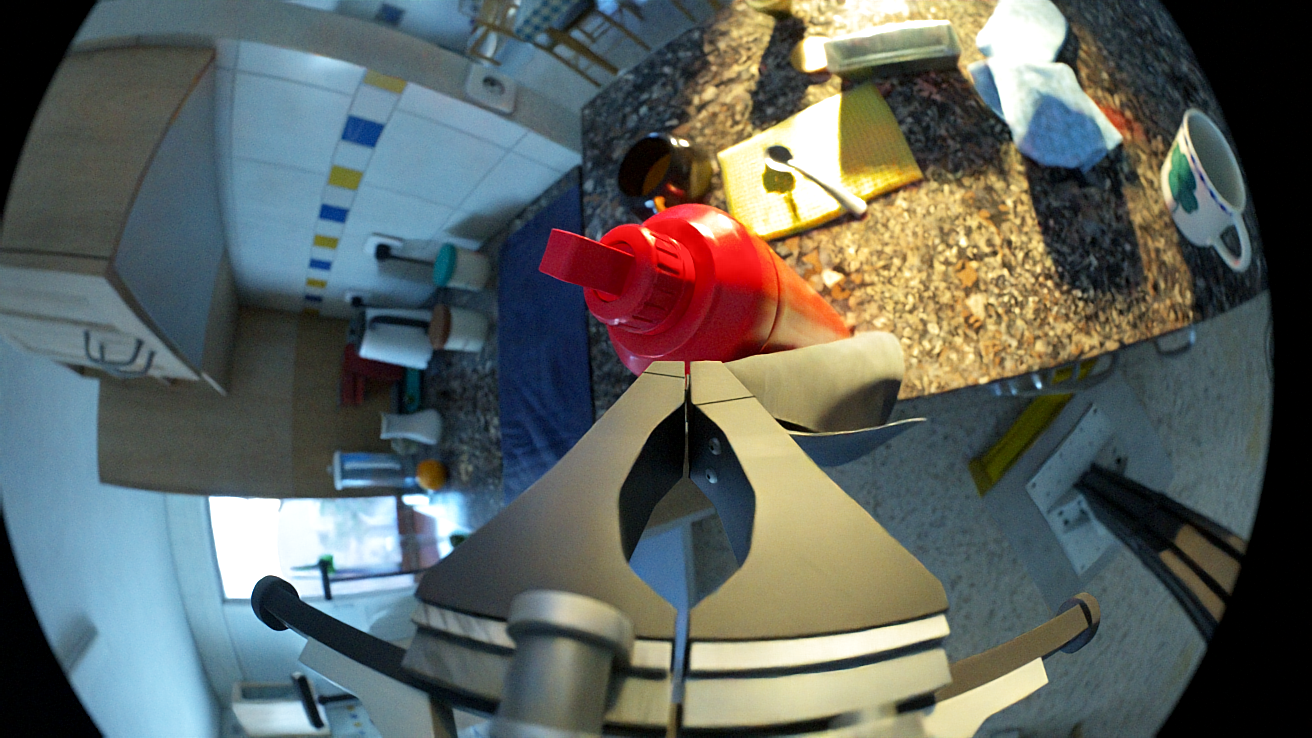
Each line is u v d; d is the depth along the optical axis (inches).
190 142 9.38
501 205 28.47
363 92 14.89
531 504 2.75
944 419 35.42
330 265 31.90
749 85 15.47
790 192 14.04
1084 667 13.17
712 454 3.64
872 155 11.65
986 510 30.23
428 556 138.14
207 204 15.31
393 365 44.25
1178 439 10.95
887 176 11.30
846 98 12.20
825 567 2.08
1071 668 14.81
